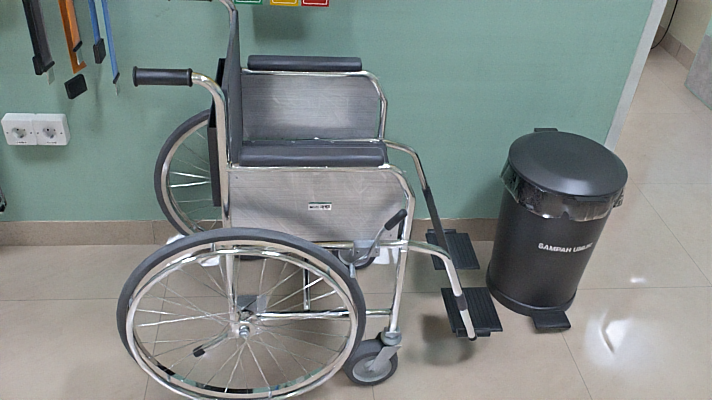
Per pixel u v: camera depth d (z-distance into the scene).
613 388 1.816
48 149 1.930
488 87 1.946
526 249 1.884
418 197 2.168
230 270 1.488
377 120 1.977
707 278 2.221
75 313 1.907
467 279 2.137
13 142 1.861
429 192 1.961
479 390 1.780
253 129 1.799
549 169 1.757
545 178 1.742
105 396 1.686
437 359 1.858
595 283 2.163
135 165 1.991
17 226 2.076
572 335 1.967
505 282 2.008
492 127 2.031
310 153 1.322
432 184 2.141
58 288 1.983
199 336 1.868
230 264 1.478
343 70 1.696
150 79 1.188
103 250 2.133
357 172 1.371
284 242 1.383
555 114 2.025
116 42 1.756
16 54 1.749
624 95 2.003
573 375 1.844
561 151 1.827
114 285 2.009
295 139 1.836
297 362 1.642
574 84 1.967
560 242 1.825
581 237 1.819
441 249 1.521
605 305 2.081
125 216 2.101
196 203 2.097
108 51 1.769
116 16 1.714
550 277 1.913
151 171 2.009
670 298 2.128
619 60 1.933
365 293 2.053
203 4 1.717
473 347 1.903
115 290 1.992
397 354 1.863
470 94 1.954
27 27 1.709
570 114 2.030
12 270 2.032
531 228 1.835
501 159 2.108
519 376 1.828
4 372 1.725
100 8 1.698
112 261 2.094
